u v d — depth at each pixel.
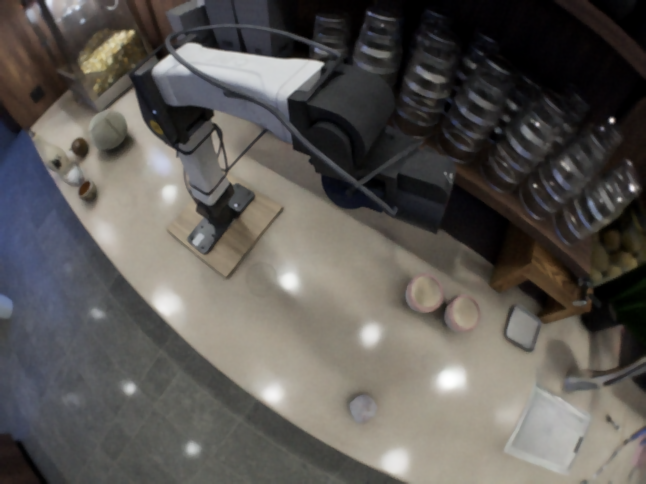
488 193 0.364
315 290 0.617
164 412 1.235
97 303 1.474
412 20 0.431
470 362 0.542
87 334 1.384
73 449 1.025
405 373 0.540
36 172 1.983
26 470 0.707
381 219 0.688
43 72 0.831
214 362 0.548
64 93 1.042
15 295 1.439
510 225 0.651
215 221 0.627
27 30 0.569
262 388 0.529
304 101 0.175
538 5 0.239
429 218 0.222
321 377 0.540
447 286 0.618
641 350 0.476
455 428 0.480
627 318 0.400
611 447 0.347
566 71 0.297
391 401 0.516
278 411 0.509
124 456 1.080
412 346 0.564
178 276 0.625
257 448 1.185
